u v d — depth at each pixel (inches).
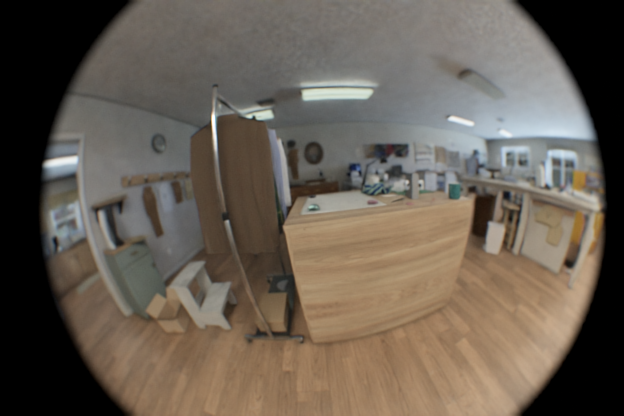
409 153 181.49
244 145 26.26
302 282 28.34
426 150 180.84
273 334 34.12
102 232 21.52
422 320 34.58
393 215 26.73
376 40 40.06
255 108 101.14
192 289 54.41
